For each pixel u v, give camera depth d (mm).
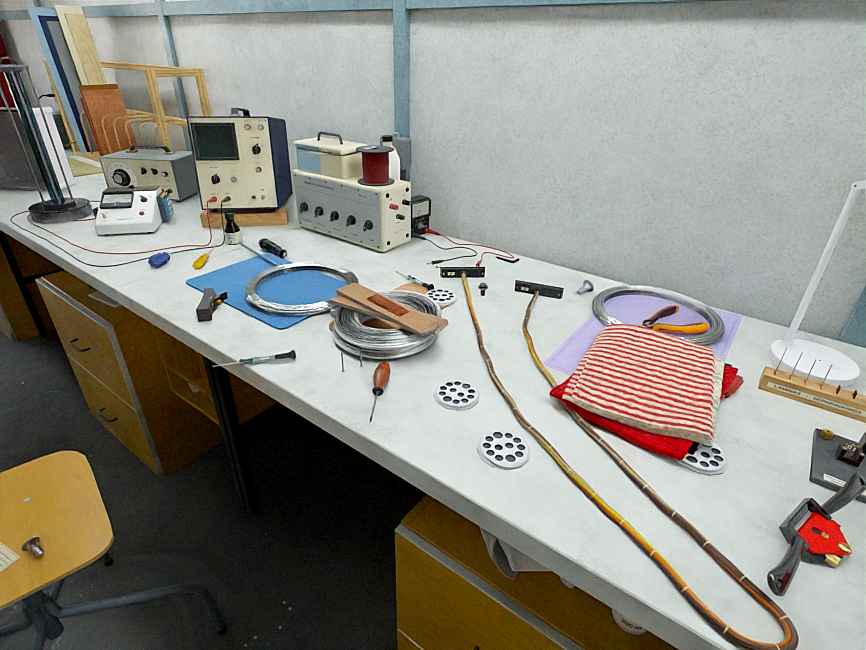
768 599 493
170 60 1975
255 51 1687
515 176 1279
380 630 1332
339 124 1582
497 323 994
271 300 1054
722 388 780
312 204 1403
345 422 725
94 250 1294
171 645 1289
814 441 696
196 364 1523
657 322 1008
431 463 657
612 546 553
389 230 1293
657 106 1023
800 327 1021
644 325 968
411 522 887
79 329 1647
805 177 922
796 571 508
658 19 964
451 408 754
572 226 1238
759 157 952
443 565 820
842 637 471
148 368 1601
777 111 909
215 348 895
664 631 497
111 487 1739
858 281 934
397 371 841
